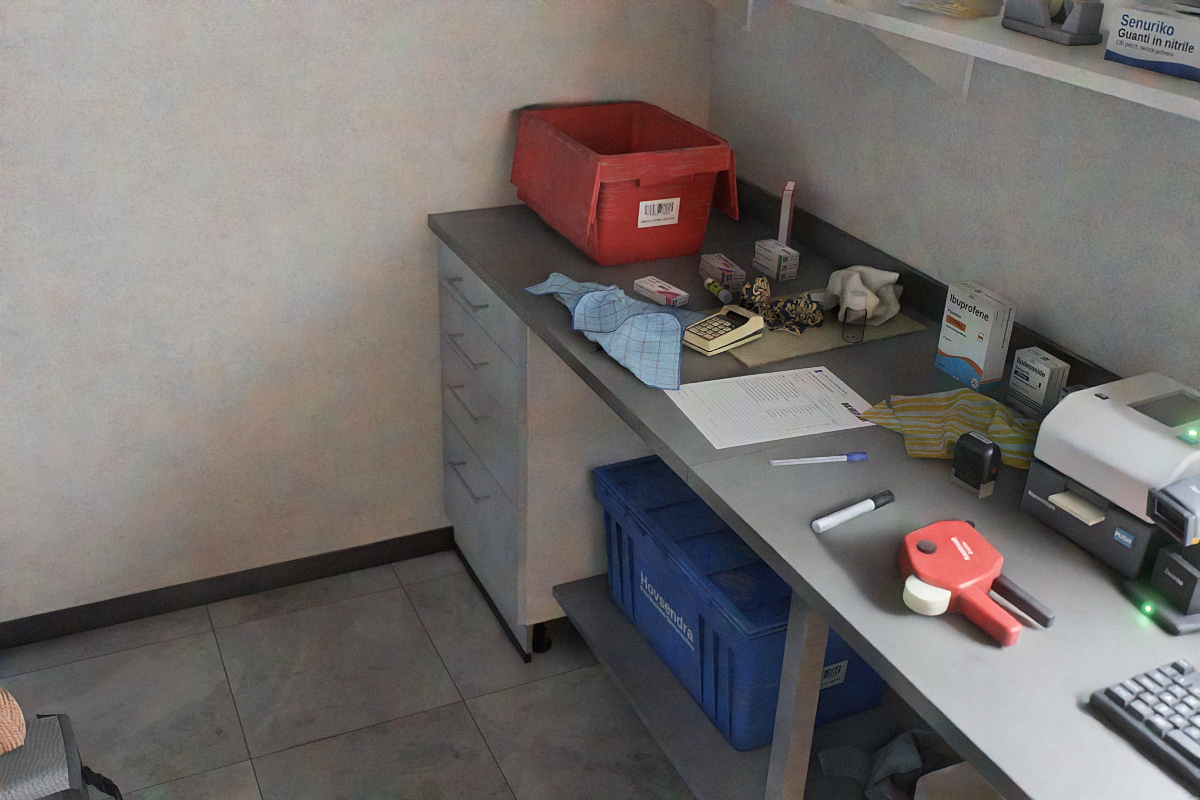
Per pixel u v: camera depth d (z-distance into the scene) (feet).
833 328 7.068
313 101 8.039
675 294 7.318
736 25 8.790
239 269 8.321
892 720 7.457
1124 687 4.164
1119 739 4.044
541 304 7.279
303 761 7.878
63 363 8.086
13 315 7.815
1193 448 4.706
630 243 7.867
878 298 7.090
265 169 8.099
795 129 8.331
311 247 8.473
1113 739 4.043
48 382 8.099
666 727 7.333
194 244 8.114
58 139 7.475
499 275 7.687
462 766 7.886
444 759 7.937
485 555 9.070
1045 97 6.242
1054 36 5.435
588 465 8.276
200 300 8.298
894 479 5.543
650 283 7.451
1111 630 4.579
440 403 9.475
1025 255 6.557
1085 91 6.001
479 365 8.195
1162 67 4.885
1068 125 6.135
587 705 8.451
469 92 8.473
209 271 8.238
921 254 7.341
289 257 8.436
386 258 8.750
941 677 4.299
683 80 9.152
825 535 5.102
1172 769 3.925
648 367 6.508
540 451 8.051
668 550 7.287
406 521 9.823
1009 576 4.877
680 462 5.656
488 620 9.274
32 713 8.193
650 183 7.624
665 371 6.480
